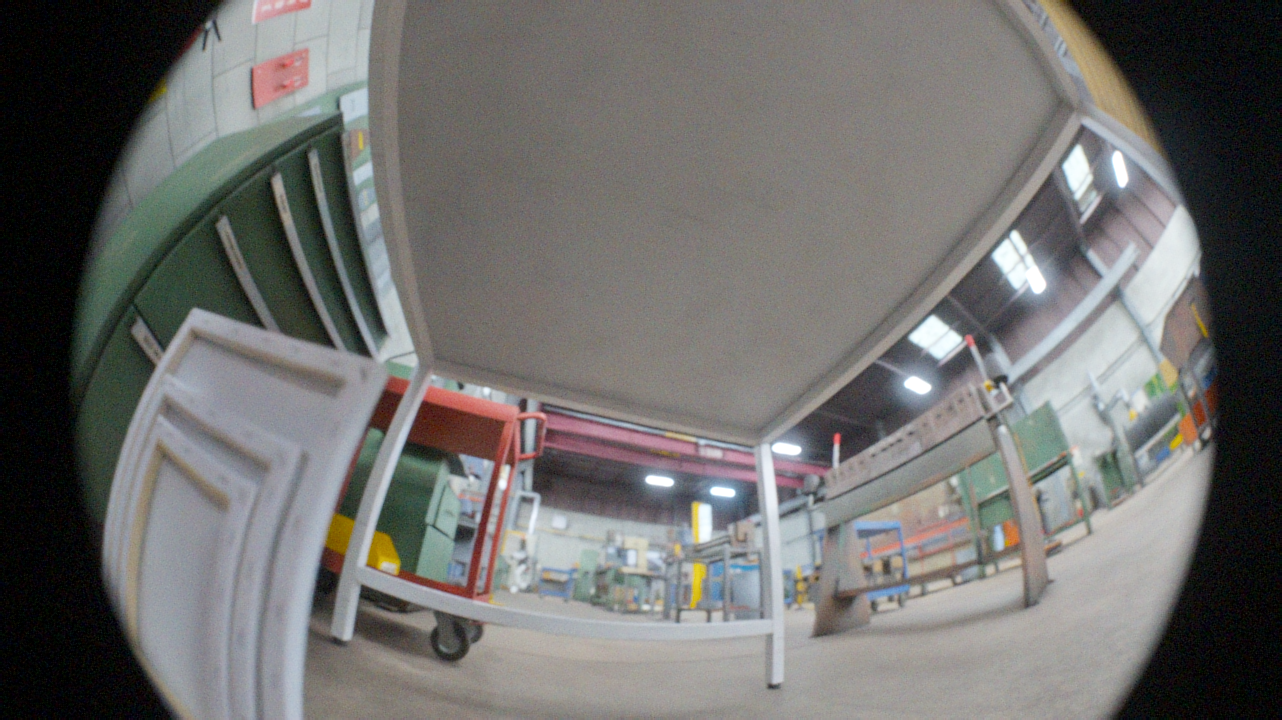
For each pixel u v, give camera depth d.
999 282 6.218
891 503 1.514
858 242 0.534
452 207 0.524
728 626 0.747
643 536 18.656
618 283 0.676
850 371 0.788
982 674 0.289
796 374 0.879
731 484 19.836
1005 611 0.632
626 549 5.853
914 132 0.332
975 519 0.936
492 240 0.591
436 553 1.498
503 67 0.324
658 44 0.306
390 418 1.162
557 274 0.662
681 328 0.772
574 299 0.717
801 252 0.575
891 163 0.392
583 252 0.616
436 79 0.319
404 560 1.200
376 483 0.666
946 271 0.509
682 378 0.928
